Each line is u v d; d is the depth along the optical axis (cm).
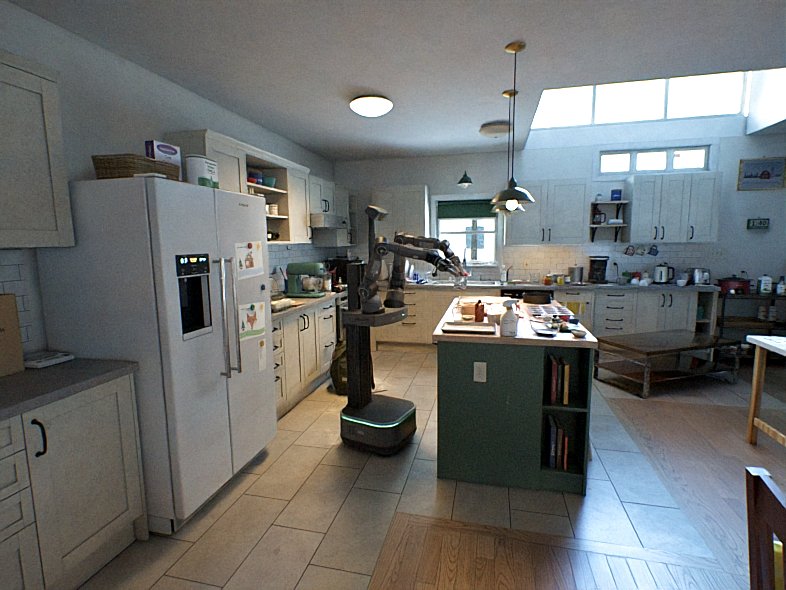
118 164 195.7
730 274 488.7
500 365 235.0
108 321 197.0
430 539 201.2
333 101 336.1
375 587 173.7
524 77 291.5
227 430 233.2
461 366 240.5
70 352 205.2
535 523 211.6
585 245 522.0
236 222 237.9
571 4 201.6
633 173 505.4
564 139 512.2
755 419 285.2
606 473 255.8
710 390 392.0
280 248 444.2
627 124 493.9
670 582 174.3
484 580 176.5
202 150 278.1
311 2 197.0
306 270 404.1
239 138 369.9
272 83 296.5
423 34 229.0
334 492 240.0
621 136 497.0
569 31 227.8
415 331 528.9
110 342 198.4
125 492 191.4
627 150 503.9
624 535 202.2
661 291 466.3
